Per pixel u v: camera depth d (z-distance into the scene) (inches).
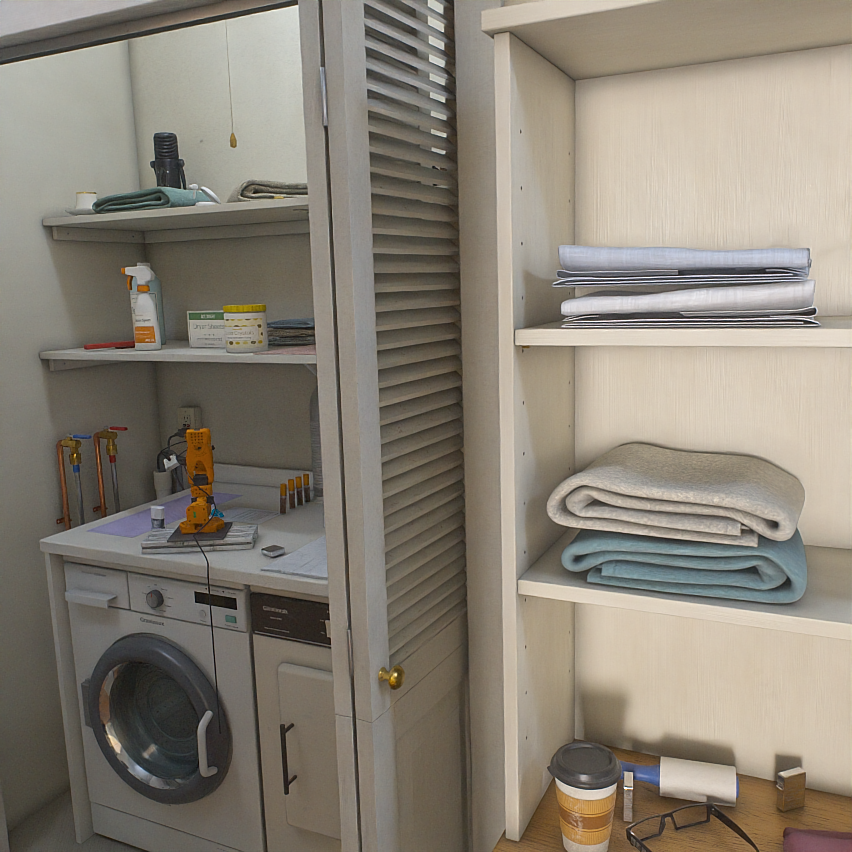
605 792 40.51
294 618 74.67
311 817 76.15
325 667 74.37
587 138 45.93
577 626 50.99
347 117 40.56
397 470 46.92
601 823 40.89
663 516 38.09
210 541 80.21
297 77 95.04
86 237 99.13
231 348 84.59
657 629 48.84
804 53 40.80
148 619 83.03
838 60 40.24
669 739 49.64
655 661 49.21
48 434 96.51
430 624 52.37
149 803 87.50
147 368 110.19
